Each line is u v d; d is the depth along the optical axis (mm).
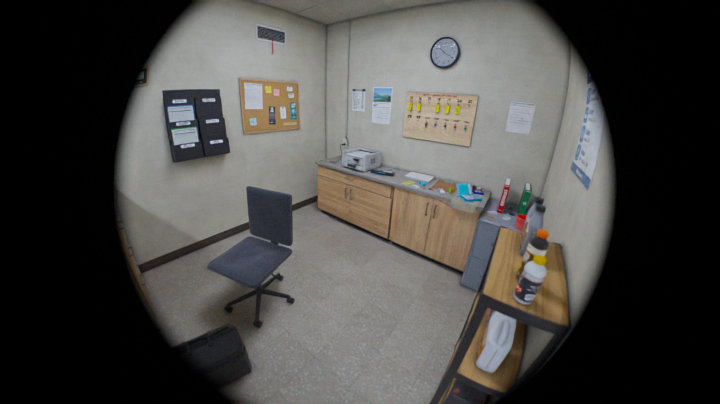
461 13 1914
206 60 1878
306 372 1244
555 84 1634
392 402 1103
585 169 857
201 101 1918
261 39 2239
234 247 1656
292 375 1217
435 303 1815
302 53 2713
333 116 3230
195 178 2084
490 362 788
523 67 1751
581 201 827
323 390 1151
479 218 1907
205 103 1952
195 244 2213
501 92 1918
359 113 2939
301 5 2222
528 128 1860
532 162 1909
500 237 1002
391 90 2578
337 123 3218
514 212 1928
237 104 2248
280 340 1431
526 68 1739
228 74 2085
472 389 908
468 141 2200
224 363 1032
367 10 2339
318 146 3355
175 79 1711
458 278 2105
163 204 1882
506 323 781
